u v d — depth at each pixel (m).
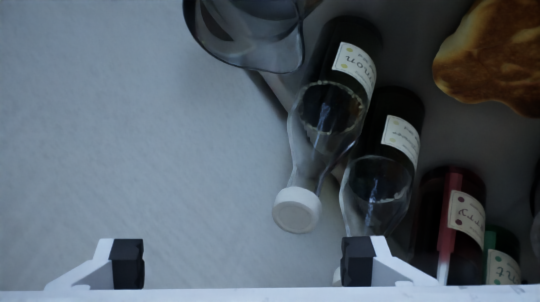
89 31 0.589
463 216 0.769
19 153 0.502
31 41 0.538
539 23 0.643
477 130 0.800
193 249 0.617
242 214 0.685
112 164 0.569
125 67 0.612
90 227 0.534
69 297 0.212
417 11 0.727
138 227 0.573
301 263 0.742
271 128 0.766
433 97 0.786
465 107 0.785
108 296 0.213
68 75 0.558
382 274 0.250
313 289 0.218
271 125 0.768
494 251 0.834
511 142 0.799
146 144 0.606
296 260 0.736
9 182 0.489
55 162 0.525
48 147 0.523
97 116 0.570
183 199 0.625
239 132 0.718
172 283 0.586
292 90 0.756
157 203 0.598
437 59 0.699
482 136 0.803
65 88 0.552
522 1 0.629
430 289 0.219
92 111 0.568
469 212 0.776
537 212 0.732
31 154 0.510
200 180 0.650
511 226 0.875
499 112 0.778
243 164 0.709
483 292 0.217
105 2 0.614
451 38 0.694
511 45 0.666
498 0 0.633
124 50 0.617
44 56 0.544
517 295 0.216
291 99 0.758
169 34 0.672
